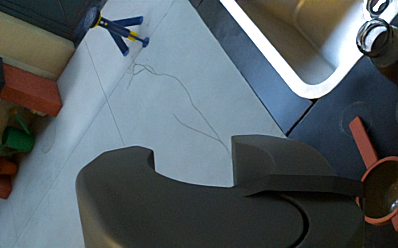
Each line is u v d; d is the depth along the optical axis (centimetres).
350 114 76.9
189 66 257.3
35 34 332.9
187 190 15.3
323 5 114.3
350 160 74.7
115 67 307.6
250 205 14.2
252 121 217.1
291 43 102.6
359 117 75.0
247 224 13.2
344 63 80.0
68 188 307.2
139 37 298.3
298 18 118.5
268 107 88.7
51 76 356.6
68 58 354.2
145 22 298.5
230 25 101.8
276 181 15.2
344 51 106.8
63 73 356.7
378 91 74.7
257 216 13.6
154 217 13.7
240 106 224.5
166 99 262.7
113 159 19.0
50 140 342.0
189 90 251.8
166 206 14.3
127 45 305.2
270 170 17.9
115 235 12.9
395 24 75.8
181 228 13.1
